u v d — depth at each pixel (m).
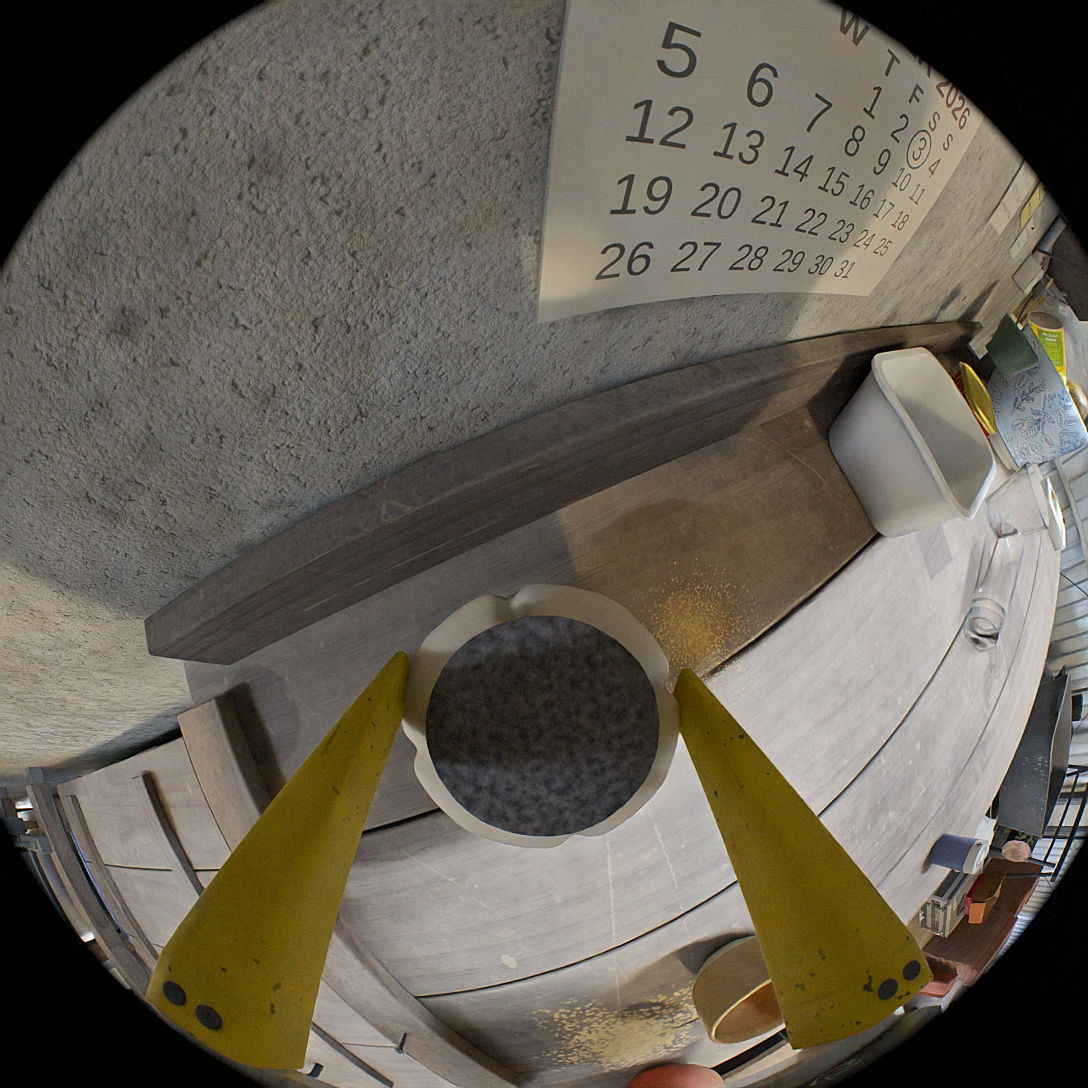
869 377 0.181
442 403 0.125
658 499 0.221
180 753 0.208
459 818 0.093
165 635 0.112
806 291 0.135
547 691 0.096
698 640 0.196
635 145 0.054
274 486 0.113
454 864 0.152
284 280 0.056
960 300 0.219
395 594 0.196
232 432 0.082
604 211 0.073
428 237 0.066
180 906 0.134
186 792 0.196
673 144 0.055
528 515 0.198
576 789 0.089
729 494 0.225
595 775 0.090
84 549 0.064
